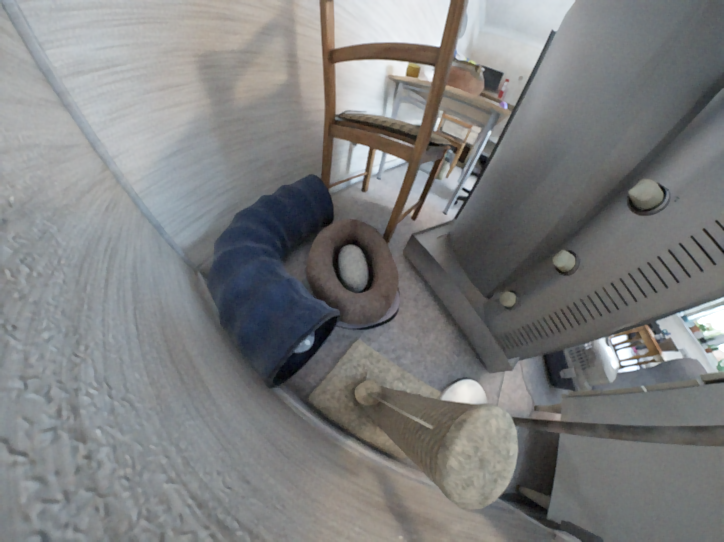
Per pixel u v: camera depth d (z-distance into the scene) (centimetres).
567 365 30.2
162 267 20.4
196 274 42.5
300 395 35.7
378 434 29.5
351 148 79.7
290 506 5.0
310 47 24.6
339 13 18.3
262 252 37.6
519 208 26.5
